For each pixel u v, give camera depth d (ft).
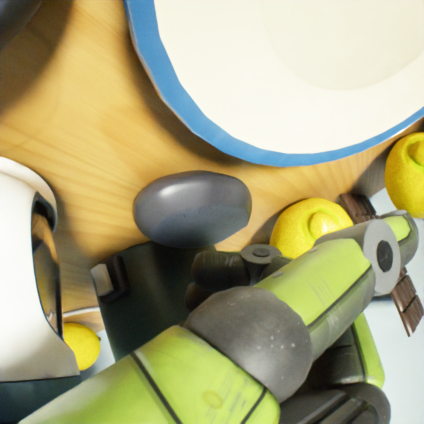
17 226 0.203
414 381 0.819
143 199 0.438
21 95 0.249
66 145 0.343
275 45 0.295
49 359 0.225
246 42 0.268
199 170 0.489
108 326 0.638
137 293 0.613
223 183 0.473
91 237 0.573
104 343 1.646
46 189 0.346
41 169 0.358
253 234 0.908
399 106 0.447
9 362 0.183
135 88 0.312
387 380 0.886
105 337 1.653
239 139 0.371
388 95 0.426
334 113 0.426
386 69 0.381
